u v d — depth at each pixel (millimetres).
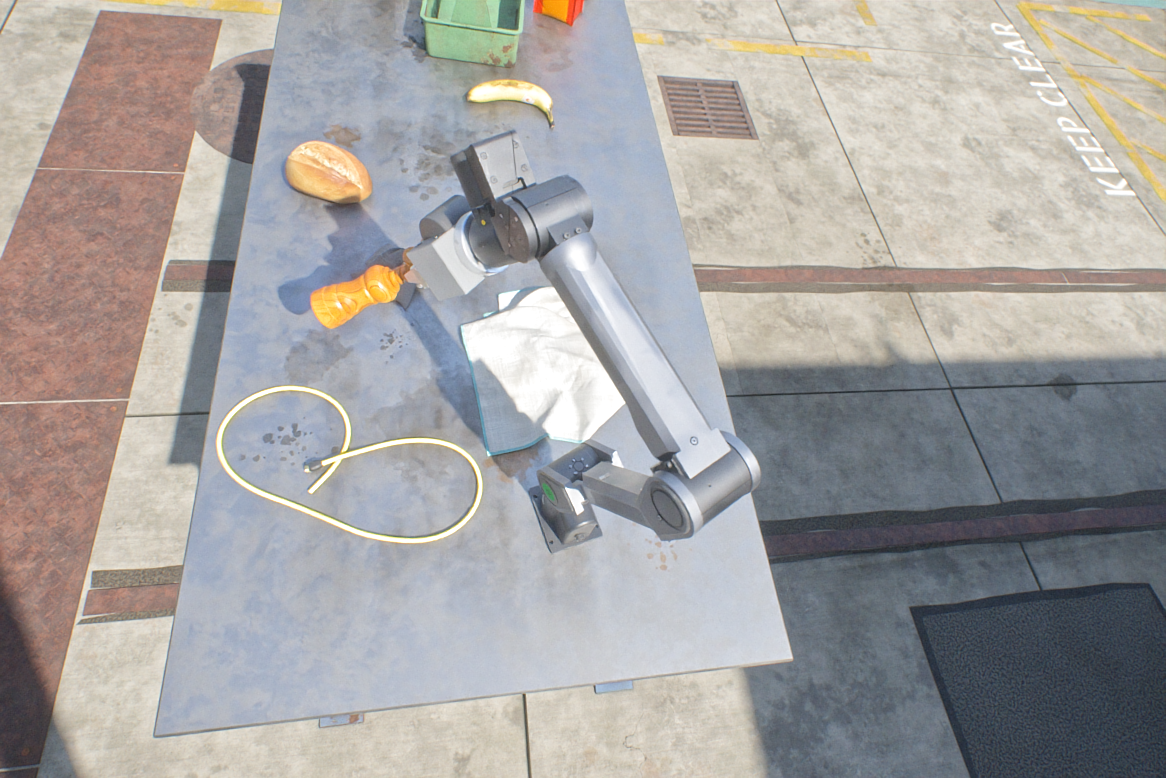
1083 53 3610
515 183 601
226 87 2421
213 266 2026
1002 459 2143
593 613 857
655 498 550
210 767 1403
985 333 2416
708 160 2655
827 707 1666
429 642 808
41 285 1901
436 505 896
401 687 779
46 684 1426
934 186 2805
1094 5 3931
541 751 1516
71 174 2114
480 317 1062
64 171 2116
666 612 873
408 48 1372
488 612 837
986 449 2153
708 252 2398
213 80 2431
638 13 3106
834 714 1661
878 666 1739
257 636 782
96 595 1527
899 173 2812
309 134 1204
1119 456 2227
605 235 1196
